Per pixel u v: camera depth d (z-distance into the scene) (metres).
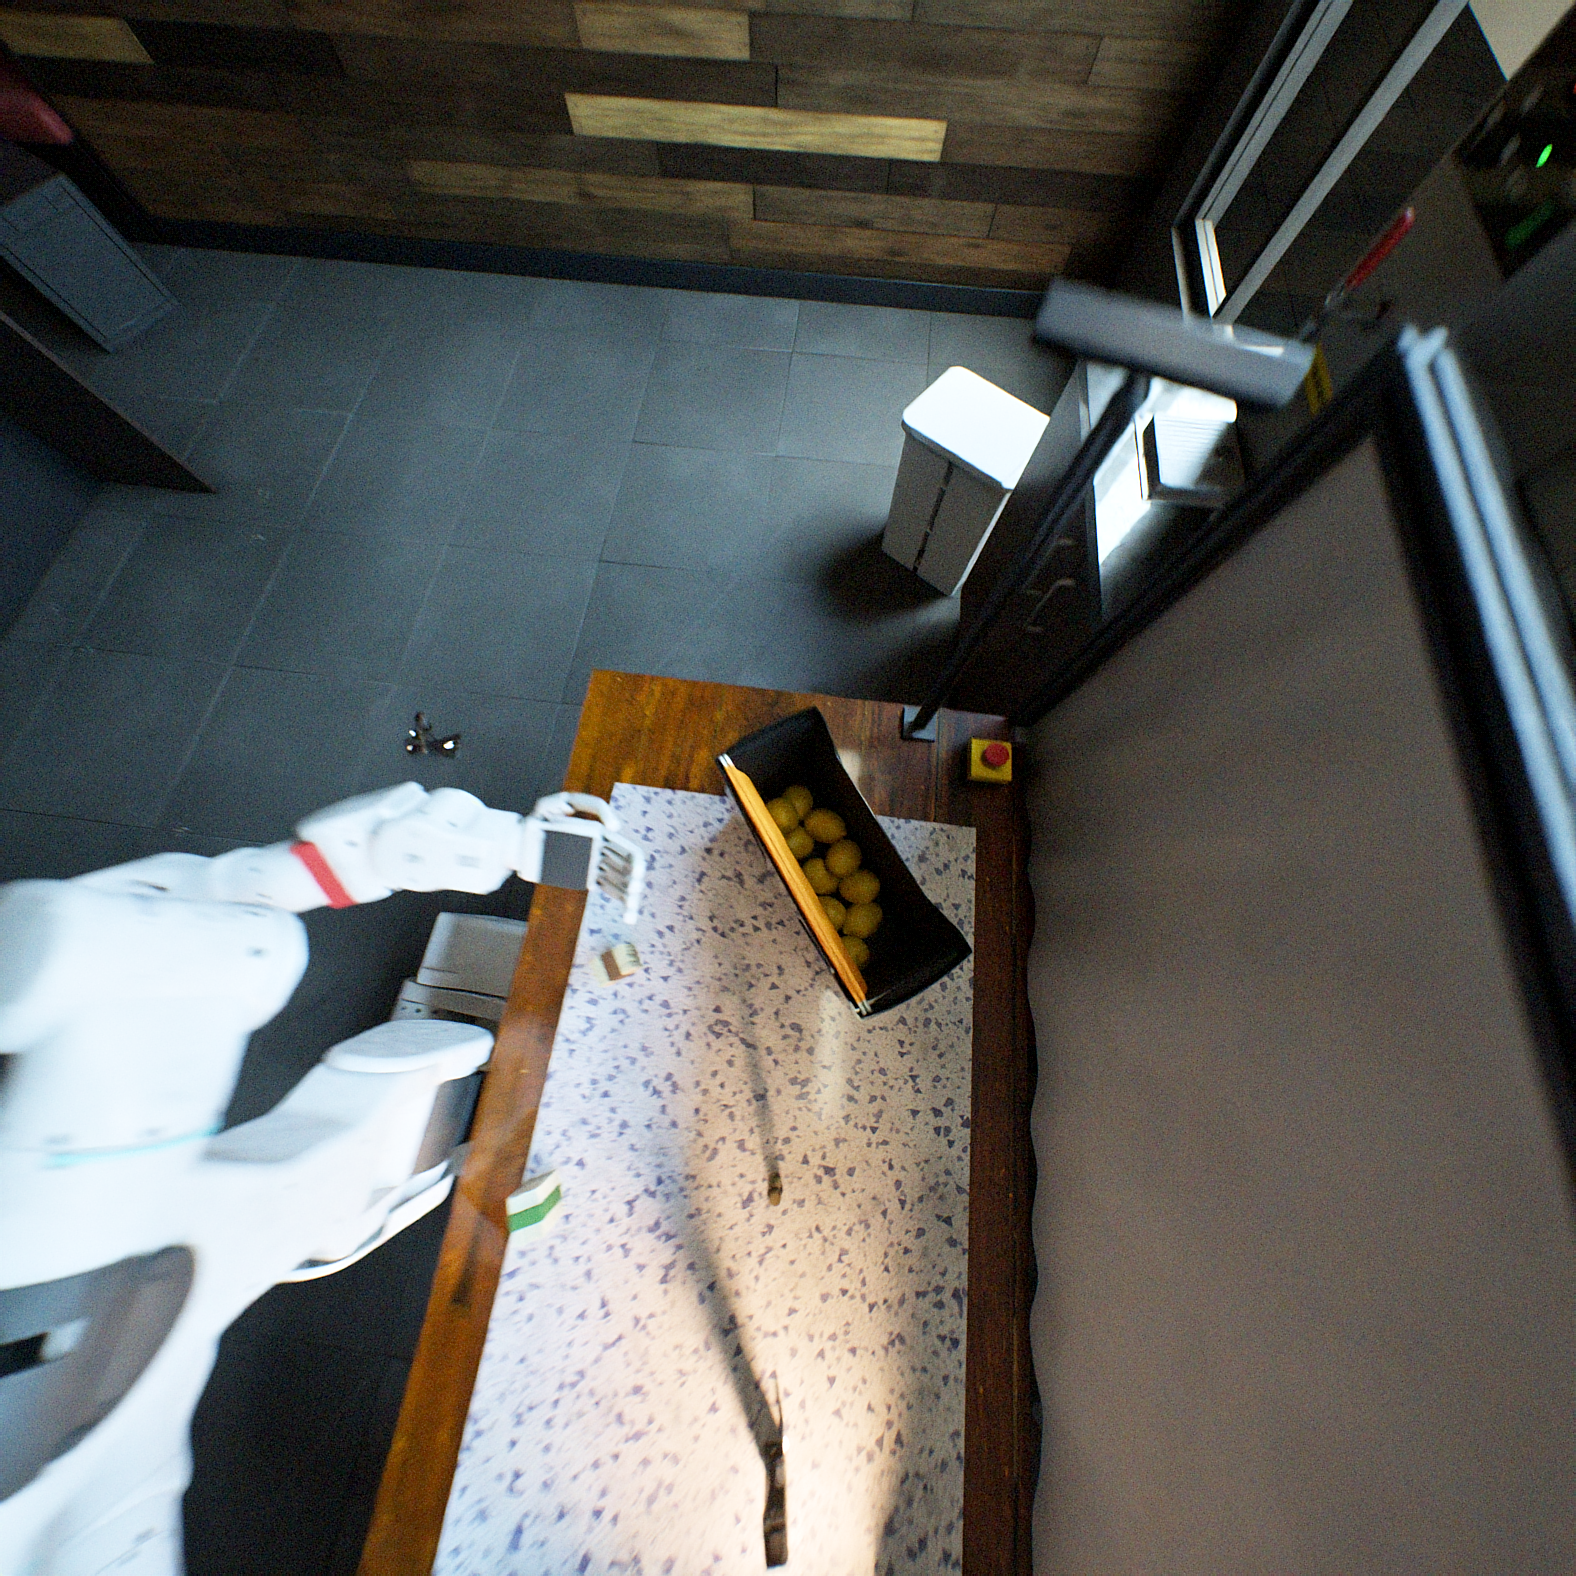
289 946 0.439
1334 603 0.414
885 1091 0.779
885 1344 0.692
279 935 0.440
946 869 0.875
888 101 1.826
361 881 0.551
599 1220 0.733
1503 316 0.616
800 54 1.755
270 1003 0.427
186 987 0.381
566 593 1.945
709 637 1.891
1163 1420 0.484
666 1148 0.758
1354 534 0.409
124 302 2.257
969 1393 0.680
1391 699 0.367
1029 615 1.208
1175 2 1.575
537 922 0.853
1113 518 0.928
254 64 1.933
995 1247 0.726
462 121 2.003
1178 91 1.731
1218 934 0.487
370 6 1.772
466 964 1.206
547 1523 0.642
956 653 0.724
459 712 1.806
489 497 2.076
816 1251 0.722
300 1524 1.210
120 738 1.778
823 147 1.952
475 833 0.544
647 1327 0.698
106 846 1.670
